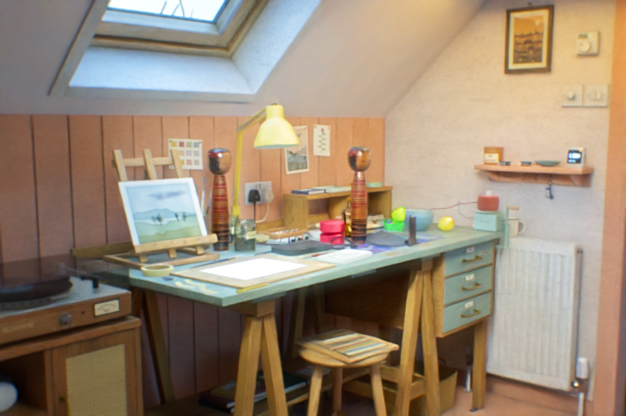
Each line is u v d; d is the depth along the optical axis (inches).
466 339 136.87
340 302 124.27
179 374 110.02
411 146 140.05
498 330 128.12
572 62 118.23
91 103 92.94
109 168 97.49
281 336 126.42
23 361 77.55
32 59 81.47
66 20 79.47
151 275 85.33
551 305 121.09
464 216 121.50
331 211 130.65
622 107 113.39
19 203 88.55
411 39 123.44
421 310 111.02
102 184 96.93
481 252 119.08
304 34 104.88
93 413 79.32
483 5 127.18
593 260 119.58
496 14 125.81
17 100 85.46
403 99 140.04
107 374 80.20
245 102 111.95
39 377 75.64
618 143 114.38
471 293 117.84
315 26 105.38
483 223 121.39
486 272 121.05
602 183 117.25
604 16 114.18
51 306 75.26
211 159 99.89
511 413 124.35
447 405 125.05
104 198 97.67
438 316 111.73
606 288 118.13
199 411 99.72
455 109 133.00
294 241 109.10
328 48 111.98
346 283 122.93
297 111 122.78
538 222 125.04
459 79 131.80
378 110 139.04
